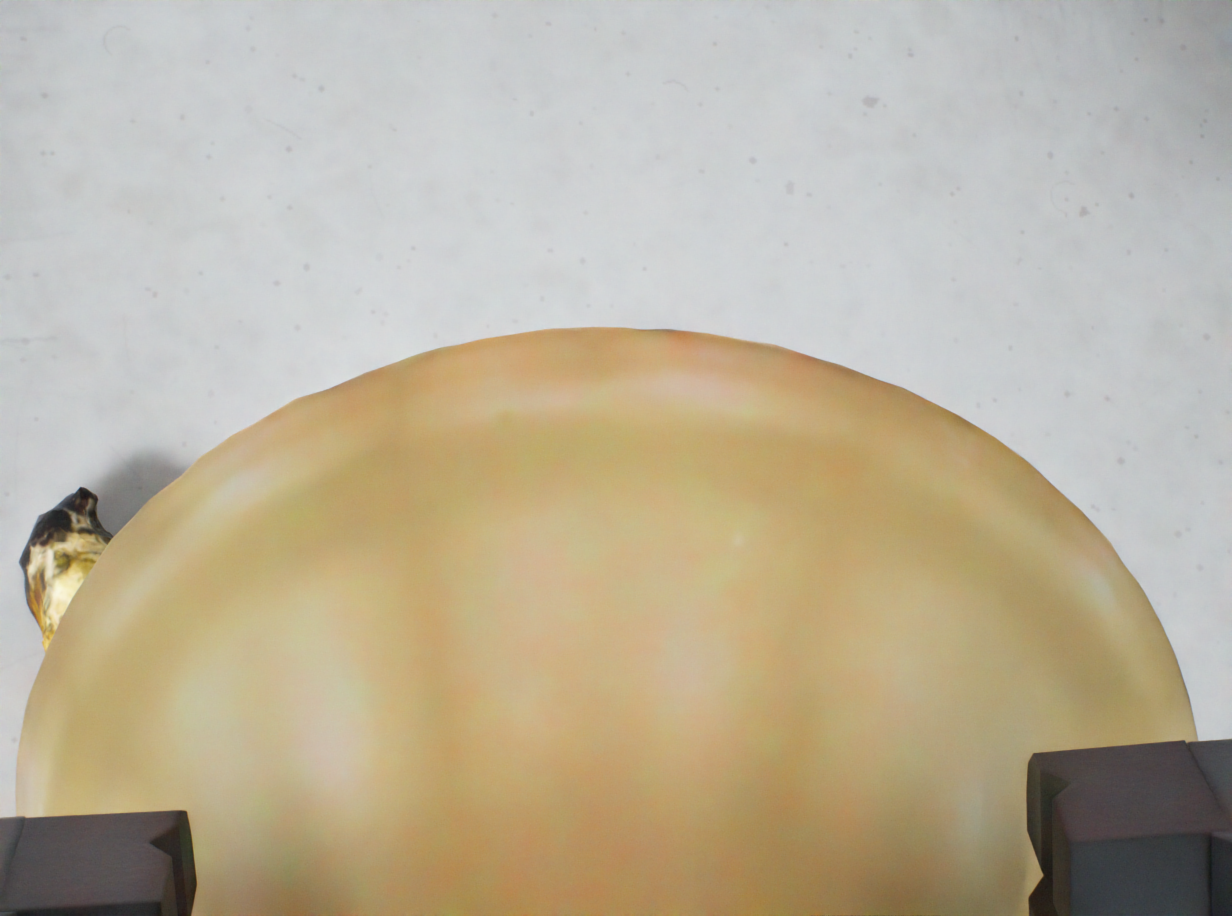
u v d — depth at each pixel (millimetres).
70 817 210
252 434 224
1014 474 225
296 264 426
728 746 211
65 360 416
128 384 417
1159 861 199
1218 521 441
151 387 417
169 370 419
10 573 407
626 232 437
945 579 221
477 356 220
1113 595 229
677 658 213
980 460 224
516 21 443
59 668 232
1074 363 444
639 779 208
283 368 422
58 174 424
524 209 435
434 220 432
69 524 399
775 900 205
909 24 455
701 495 217
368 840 211
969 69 455
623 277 435
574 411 218
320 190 430
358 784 213
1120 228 452
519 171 437
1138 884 199
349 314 426
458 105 438
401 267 429
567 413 218
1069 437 441
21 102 426
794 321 438
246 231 426
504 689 212
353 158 432
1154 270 451
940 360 440
